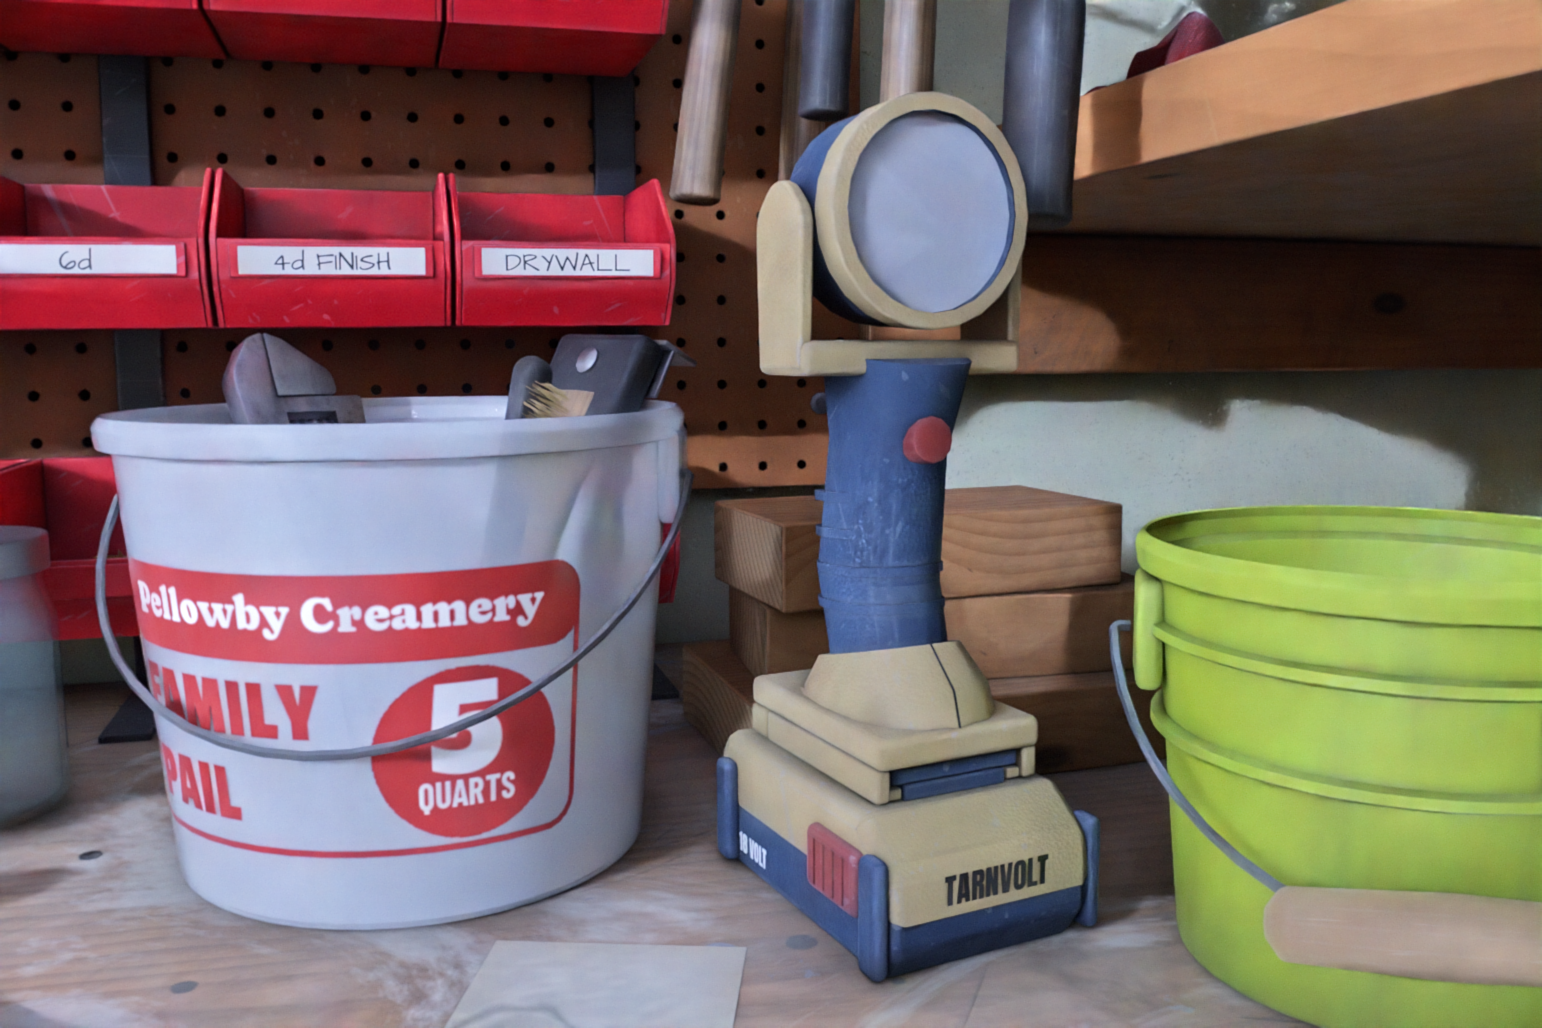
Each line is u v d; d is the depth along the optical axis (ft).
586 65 2.305
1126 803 1.732
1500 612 1.003
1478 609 1.006
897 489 1.344
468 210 2.352
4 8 1.851
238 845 1.361
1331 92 1.303
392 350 2.403
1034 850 1.291
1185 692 1.229
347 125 2.335
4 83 2.172
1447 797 1.050
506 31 2.043
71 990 1.232
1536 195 1.979
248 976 1.263
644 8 2.032
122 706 2.176
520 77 2.410
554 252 1.999
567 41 2.117
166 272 1.847
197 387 2.315
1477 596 1.004
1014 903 1.284
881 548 1.358
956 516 1.850
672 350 1.719
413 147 2.372
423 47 2.149
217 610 1.304
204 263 1.869
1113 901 1.427
